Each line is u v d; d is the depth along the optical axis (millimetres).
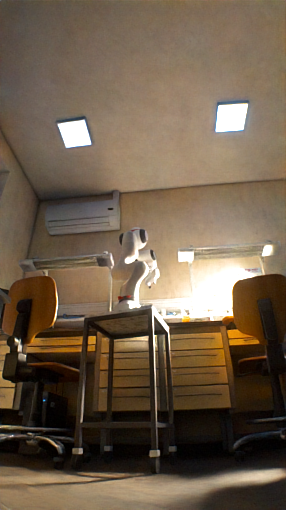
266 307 1556
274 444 2032
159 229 3177
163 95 2495
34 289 1656
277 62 2205
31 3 1837
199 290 2757
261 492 668
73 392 2367
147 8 1904
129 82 2393
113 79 2368
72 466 1212
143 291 2822
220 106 2540
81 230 3243
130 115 2663
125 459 1765
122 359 1907
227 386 1745
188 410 1757
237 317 1660
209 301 2626
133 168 3207
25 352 2030
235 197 3277
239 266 2833
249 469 1100
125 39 2092
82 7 1887
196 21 1974
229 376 1792
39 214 3510
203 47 2138
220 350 1860
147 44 2126
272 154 3028
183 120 2707
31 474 1018
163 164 3162
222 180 3363
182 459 1699
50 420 1906
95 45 2126
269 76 2313
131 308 1511
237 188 3341
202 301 2634
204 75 2334
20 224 3092
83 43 2110
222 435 2028
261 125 2732
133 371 1860
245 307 1651
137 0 1857
